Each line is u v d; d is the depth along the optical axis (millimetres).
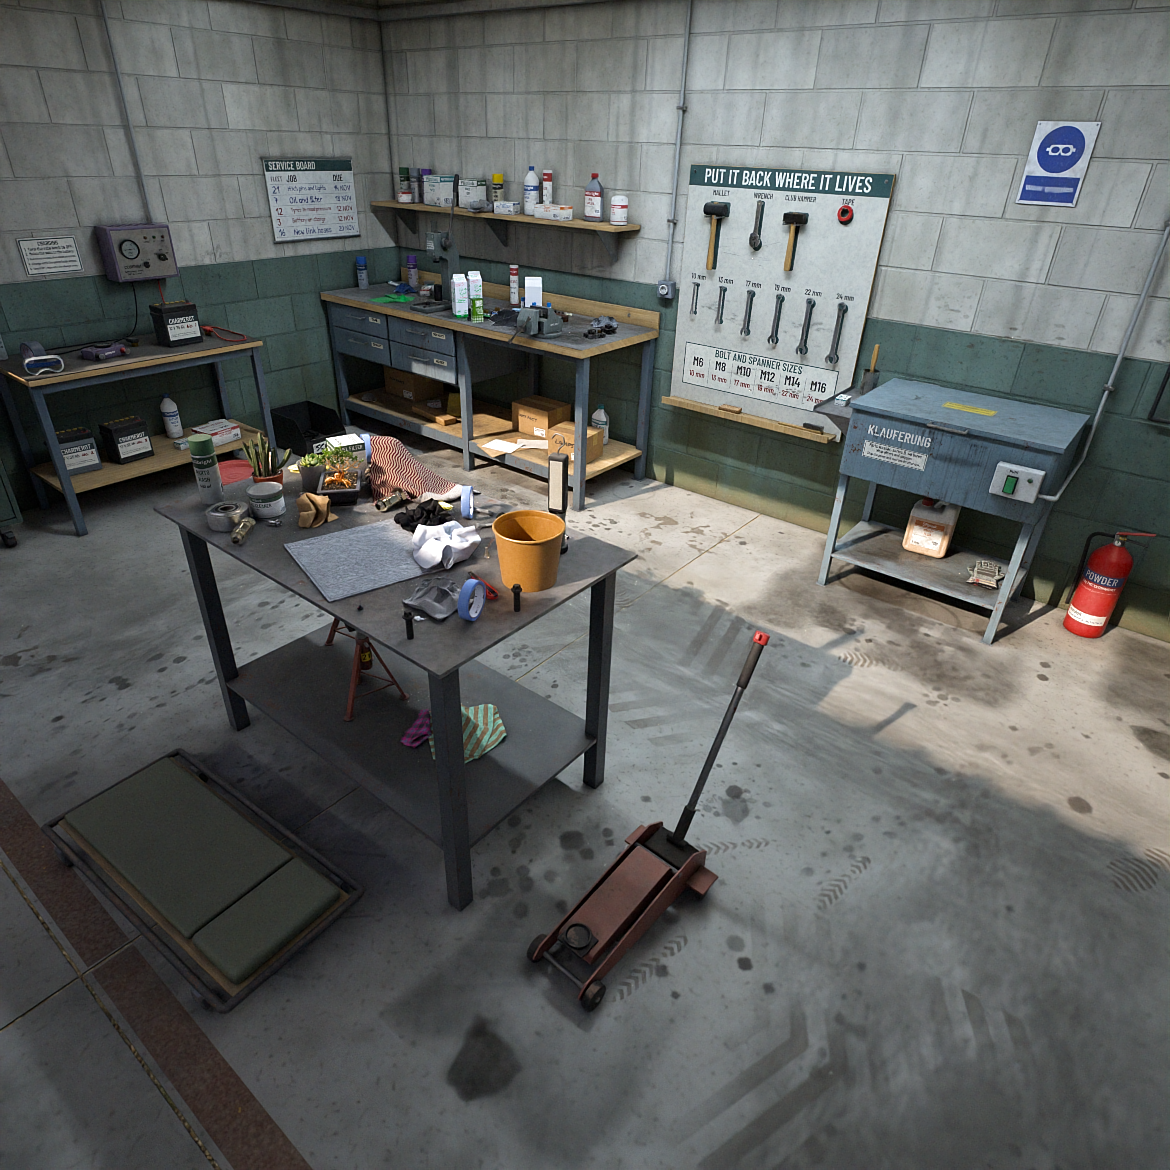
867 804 2439
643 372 4393
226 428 4382
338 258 5042
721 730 2099
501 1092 1675
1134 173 2802
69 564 3621
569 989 1881
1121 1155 1602
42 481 4125
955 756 2643
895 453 3174
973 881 2193
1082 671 3099
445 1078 1696
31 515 4059
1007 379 3310
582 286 4520
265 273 4695
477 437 4733
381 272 5332
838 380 3751
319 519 2182
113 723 2670
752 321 3915
